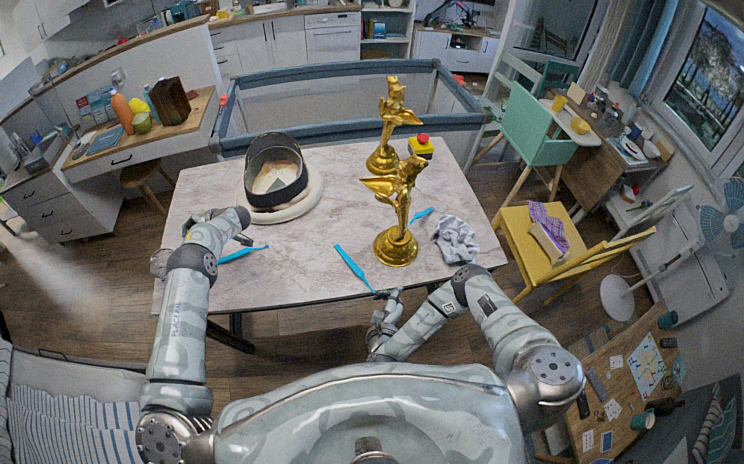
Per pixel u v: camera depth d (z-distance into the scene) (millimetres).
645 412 578
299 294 655
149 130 1065
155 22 1579
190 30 1010
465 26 2549
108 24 1623
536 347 244
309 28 1973
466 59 2640
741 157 557
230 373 1158
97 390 601
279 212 751
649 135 1227
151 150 1090
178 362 219
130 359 1111
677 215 1034
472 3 2395
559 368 207
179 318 256
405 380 194
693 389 745
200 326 272
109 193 1486
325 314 1372
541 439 938
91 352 1076
